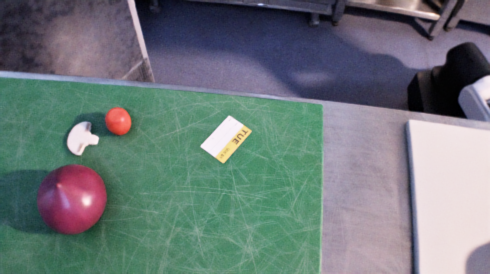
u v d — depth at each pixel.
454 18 1.722
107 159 0.413
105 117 0.412
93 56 1.112
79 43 1.032
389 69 1.674
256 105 0.451
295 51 1.704
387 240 0.405
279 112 0.447
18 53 0.867
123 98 0.451
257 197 0.397
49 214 0.332
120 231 0.376
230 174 0.409
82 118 0.437
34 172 0.403
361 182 0.438
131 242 0.371
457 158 0.442
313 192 0.401
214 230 0.380
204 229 0.380
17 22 0.815
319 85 1.618
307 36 1.751
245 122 0.440
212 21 1.781
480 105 1.205
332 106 0.487
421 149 0.447
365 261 0.394
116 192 0.395
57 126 0.431
